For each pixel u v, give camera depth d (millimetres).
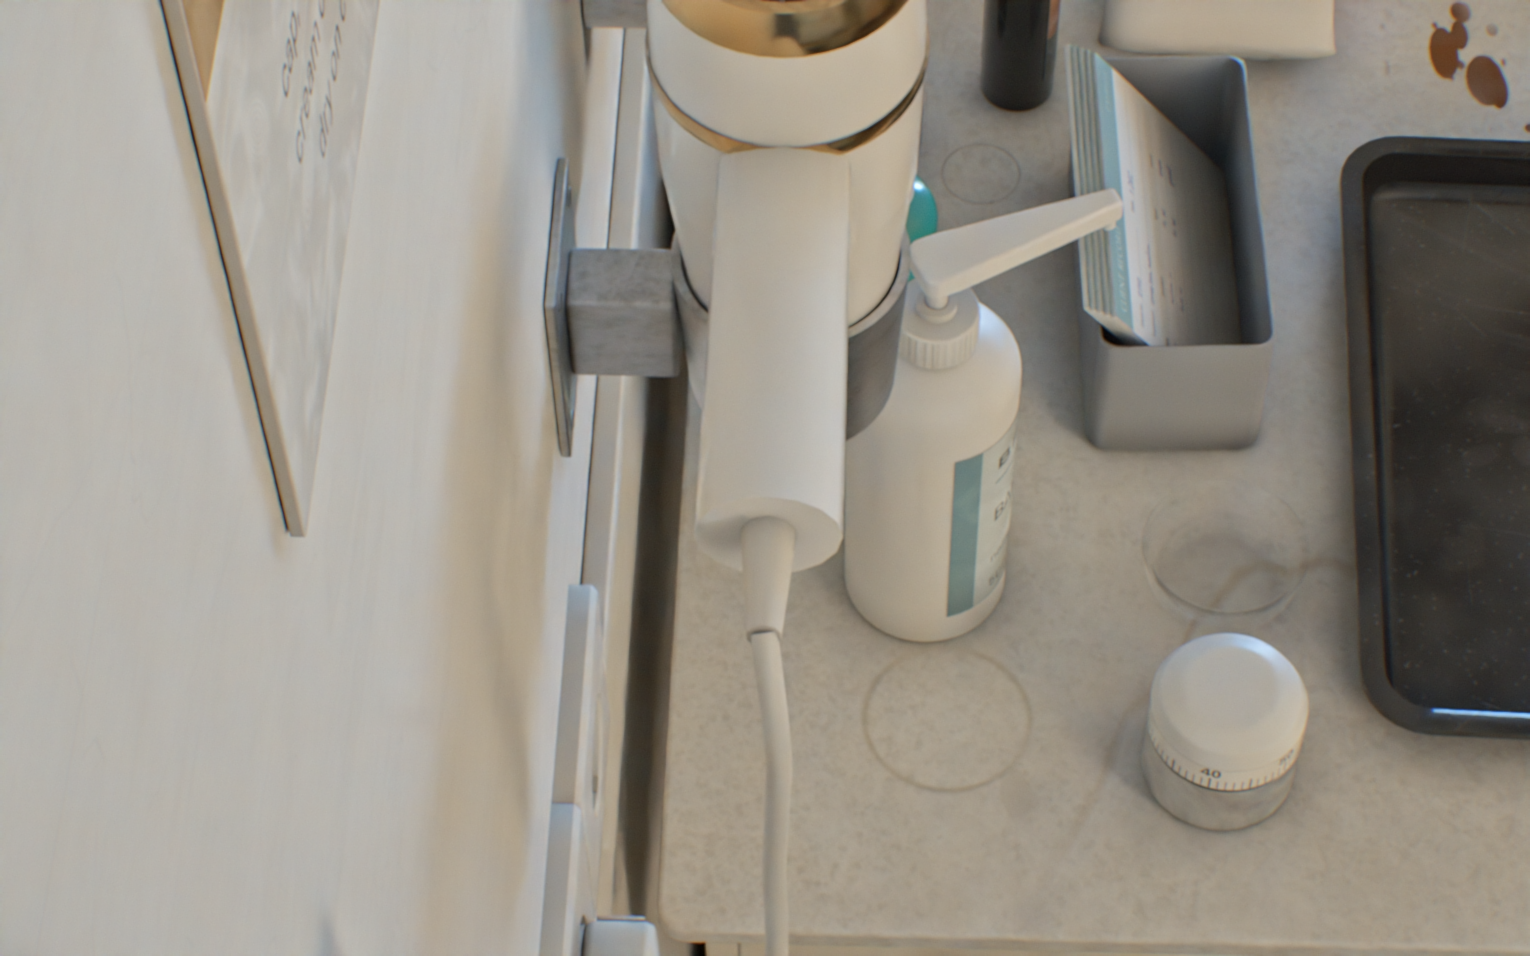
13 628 387
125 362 443
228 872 522
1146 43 1535
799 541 836
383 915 692
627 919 1069
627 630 1381
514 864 950
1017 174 1521
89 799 427
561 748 1069
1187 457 1427
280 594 563
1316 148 1527
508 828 932
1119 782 1335
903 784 1337
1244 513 1410
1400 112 1539
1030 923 1299
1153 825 1324
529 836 991
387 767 693
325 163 580
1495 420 1432
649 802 1543
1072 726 1351
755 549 824
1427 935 1293
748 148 914
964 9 1582
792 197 900
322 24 574
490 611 877
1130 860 1315
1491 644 1367
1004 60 1515
